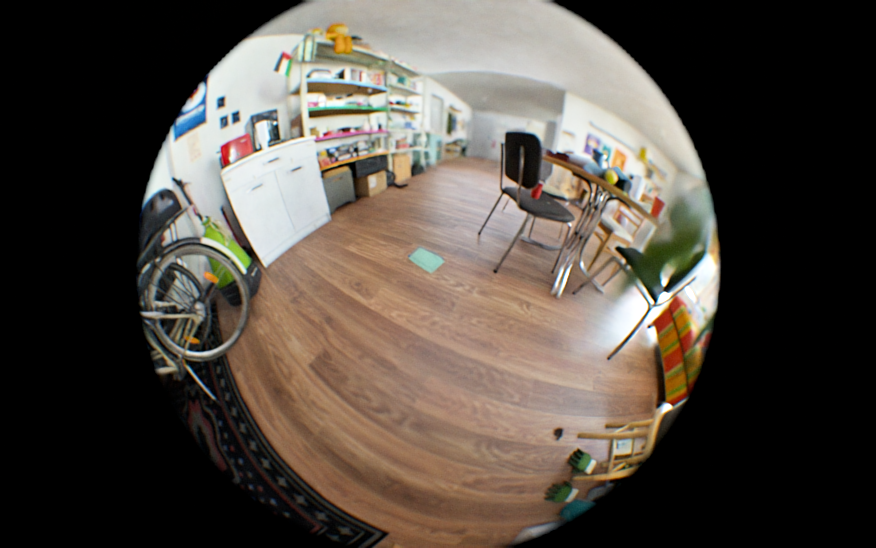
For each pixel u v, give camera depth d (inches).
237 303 24.55
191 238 7.20
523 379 20.79
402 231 51.61
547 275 39.04
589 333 25.02
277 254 40.99
